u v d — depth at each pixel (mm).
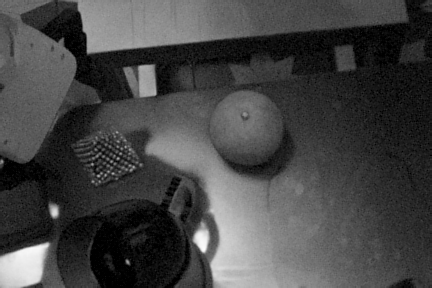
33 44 637
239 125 755
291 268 750
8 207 803
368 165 771
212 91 839
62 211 823
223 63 1801
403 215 744
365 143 781
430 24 1726
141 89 1664
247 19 1071
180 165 815
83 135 851
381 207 752
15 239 811
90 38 1111
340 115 798
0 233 794
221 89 837
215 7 1088
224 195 793
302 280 743
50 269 802
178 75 1814
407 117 780
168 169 816
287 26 1054
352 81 809
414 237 733
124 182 821
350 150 781
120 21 1112
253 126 752
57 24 686
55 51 663
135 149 832
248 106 760
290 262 753
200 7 1093
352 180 769
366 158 774
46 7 1960
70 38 711
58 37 687
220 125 765
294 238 761
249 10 1075
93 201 820
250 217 779
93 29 1116
